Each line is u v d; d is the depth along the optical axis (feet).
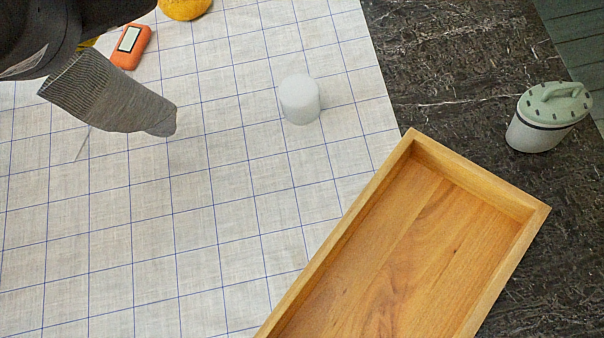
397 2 2.123
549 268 1.610
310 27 2.100
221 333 1.600
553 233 1.657
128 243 1.754
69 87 1.280
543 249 1.637
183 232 1.755
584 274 1.595
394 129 1.864
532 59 1.949
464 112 1.874
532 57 1.953
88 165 1.900
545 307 1.562
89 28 0.777
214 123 1.937
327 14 2.123
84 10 0.766
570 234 1.651
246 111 1.949
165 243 1.743
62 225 1.803
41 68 0.680
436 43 2.018
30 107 2.034
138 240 1.756
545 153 1.779
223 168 1.851
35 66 0.642
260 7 2.168
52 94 1.266
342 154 1.837
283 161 1.843
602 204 1.686
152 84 2.038
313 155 1.844
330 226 1.722
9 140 1.974
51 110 2.020
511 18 2.039
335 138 1.867
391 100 1.922
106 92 1.357
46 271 1.735
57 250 1.764
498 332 1.541
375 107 1.911
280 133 1.895
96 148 1.929
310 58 2.033
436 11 2.086
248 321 1.609
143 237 1.759
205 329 1.609
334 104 1.931
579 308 1.554
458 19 2.059
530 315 1.555
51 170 1.903
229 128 1.922
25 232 1.803
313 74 1.999
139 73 2.066
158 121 1.487
